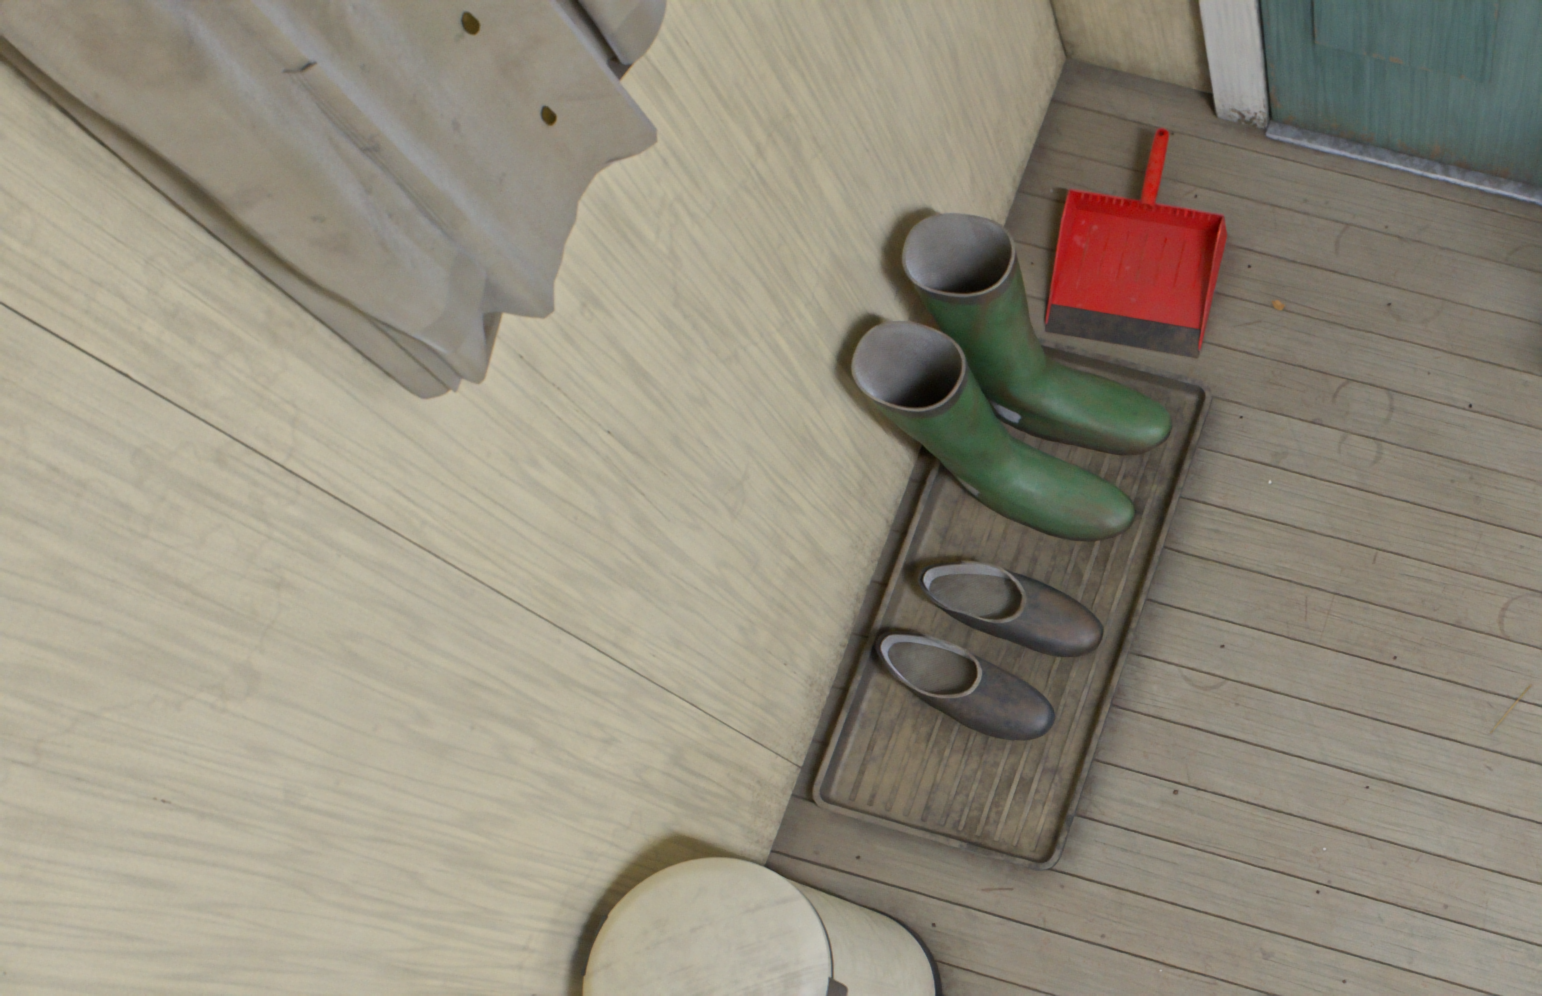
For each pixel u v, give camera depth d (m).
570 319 1.240
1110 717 1.938
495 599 1.244
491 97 0.994
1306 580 1.977
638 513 1.410
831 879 1.896
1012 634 1.906
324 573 1.057
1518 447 2.015
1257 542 1.988
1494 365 2.040
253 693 1.024
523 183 1.040
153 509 0.911
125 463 0.885
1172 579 1.978
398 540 1.118
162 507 0.917
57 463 0.845
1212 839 1.903
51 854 0.908
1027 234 2.088
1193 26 1.990
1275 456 2.014
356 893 1.177
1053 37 2.067
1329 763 1.924
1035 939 1.878
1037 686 1.944
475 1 0.937
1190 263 2.072
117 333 0.858
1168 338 2.048
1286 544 1.988
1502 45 1.832
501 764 1.311
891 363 1.720
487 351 1.061
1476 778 1.918
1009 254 1.724
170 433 0.909
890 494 1.953
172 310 0.888
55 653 0.875
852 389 1.767
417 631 1.164
